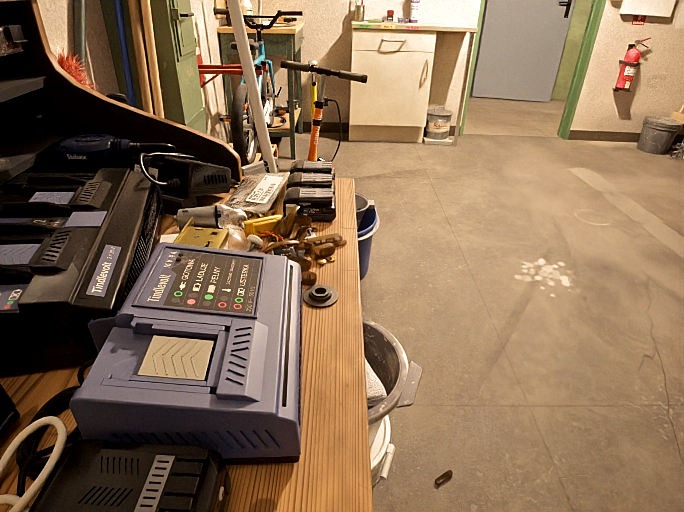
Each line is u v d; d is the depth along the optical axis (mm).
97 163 730
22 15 688
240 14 836
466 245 2130
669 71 3385
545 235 2235
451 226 2295
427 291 1803
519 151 3391
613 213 2480
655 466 1140
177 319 374
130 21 1374
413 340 1552
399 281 1859
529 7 4465
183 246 471
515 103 4846
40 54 721
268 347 366
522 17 4526
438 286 1834
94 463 282
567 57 4848
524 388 1372
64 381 418
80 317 399
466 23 3229
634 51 3221
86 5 1271
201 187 711
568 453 1176
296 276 474
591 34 3281
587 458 1162
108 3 1346
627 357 1493
